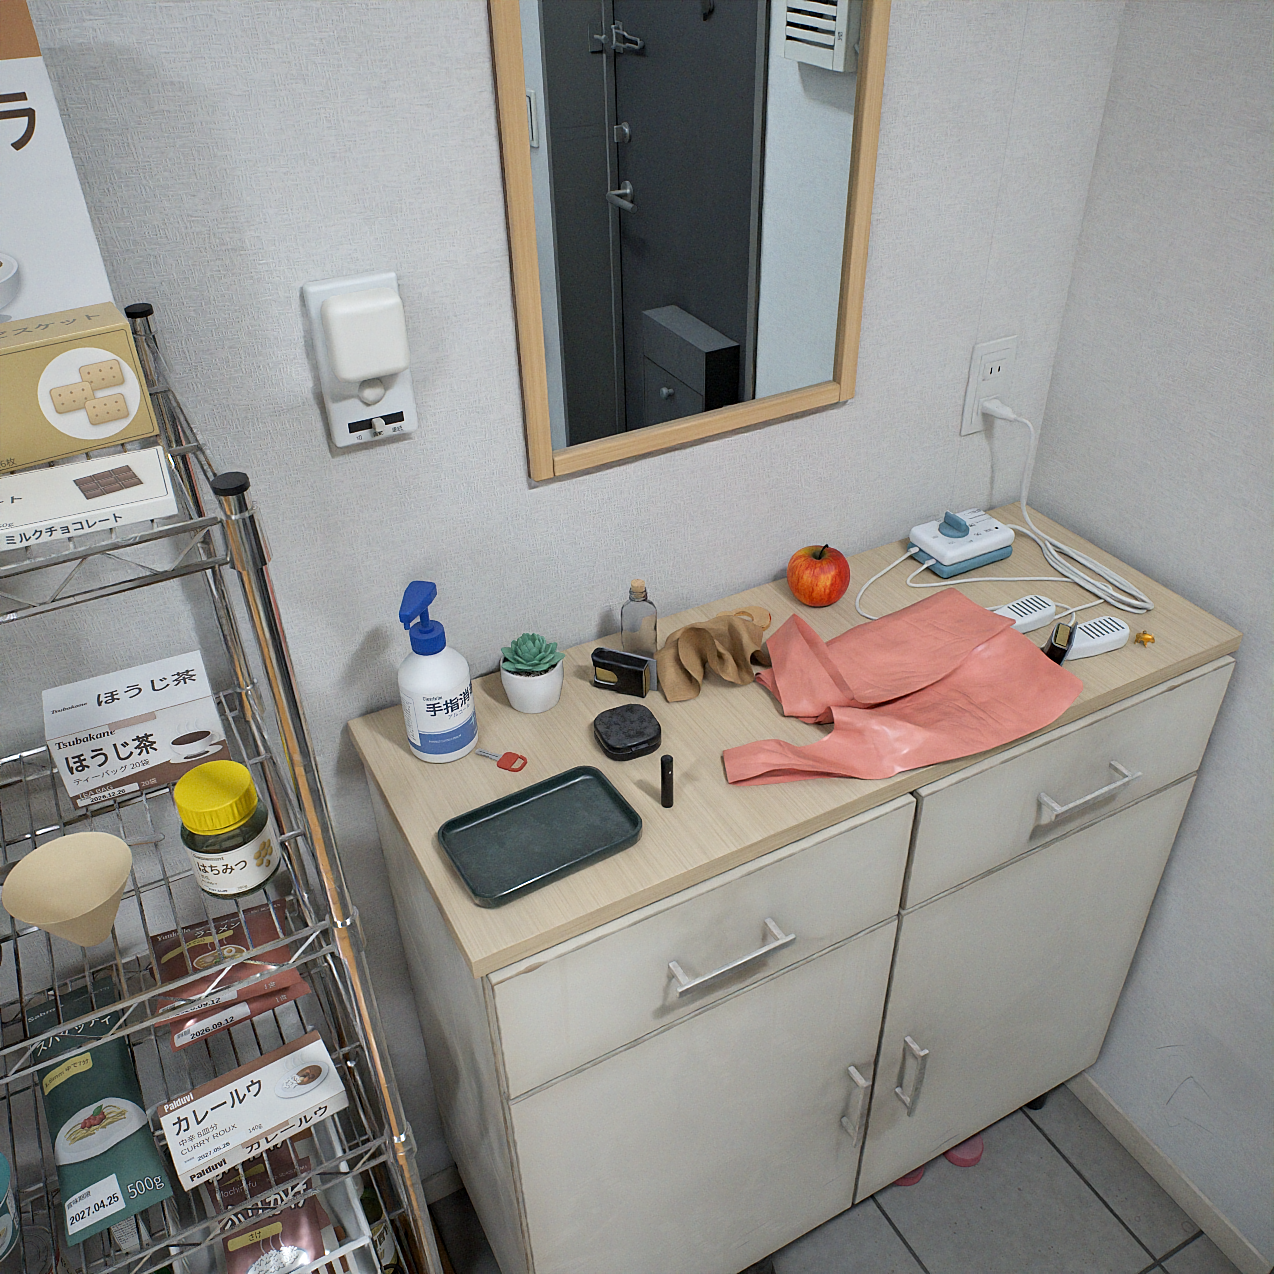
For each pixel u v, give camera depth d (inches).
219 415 39.25
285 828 47.48
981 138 48.66
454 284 40.86
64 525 25.12
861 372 52.15
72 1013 44.14
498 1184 50.69
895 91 45.47
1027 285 54.34
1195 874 59.66
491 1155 49.90
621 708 46.65
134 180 34.44
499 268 41.36
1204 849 58.61
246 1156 40.08
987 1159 70.76
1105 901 58.01
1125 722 49.59
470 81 37.59
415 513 44.85
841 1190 60.73
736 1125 51.37
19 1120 50.96
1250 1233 63.91
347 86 35.91
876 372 52.59
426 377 42.16
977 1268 65.53
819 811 42.87
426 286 40.41
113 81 32.92
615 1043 43.42
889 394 53.68
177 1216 49.83
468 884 39.43
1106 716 48.62
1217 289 48.75
